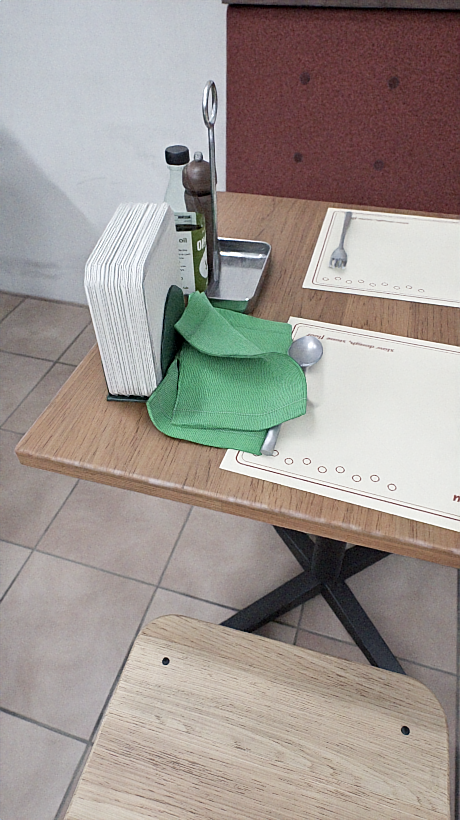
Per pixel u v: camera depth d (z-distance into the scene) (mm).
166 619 726
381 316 721
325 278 792
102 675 1108
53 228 1916
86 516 1393
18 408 1693
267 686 662
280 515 502
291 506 501
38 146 1715
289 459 542
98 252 514
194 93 1463
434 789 583
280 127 1371
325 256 840
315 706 645
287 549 1312
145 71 1463
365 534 484
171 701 652
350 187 1408
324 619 1184
